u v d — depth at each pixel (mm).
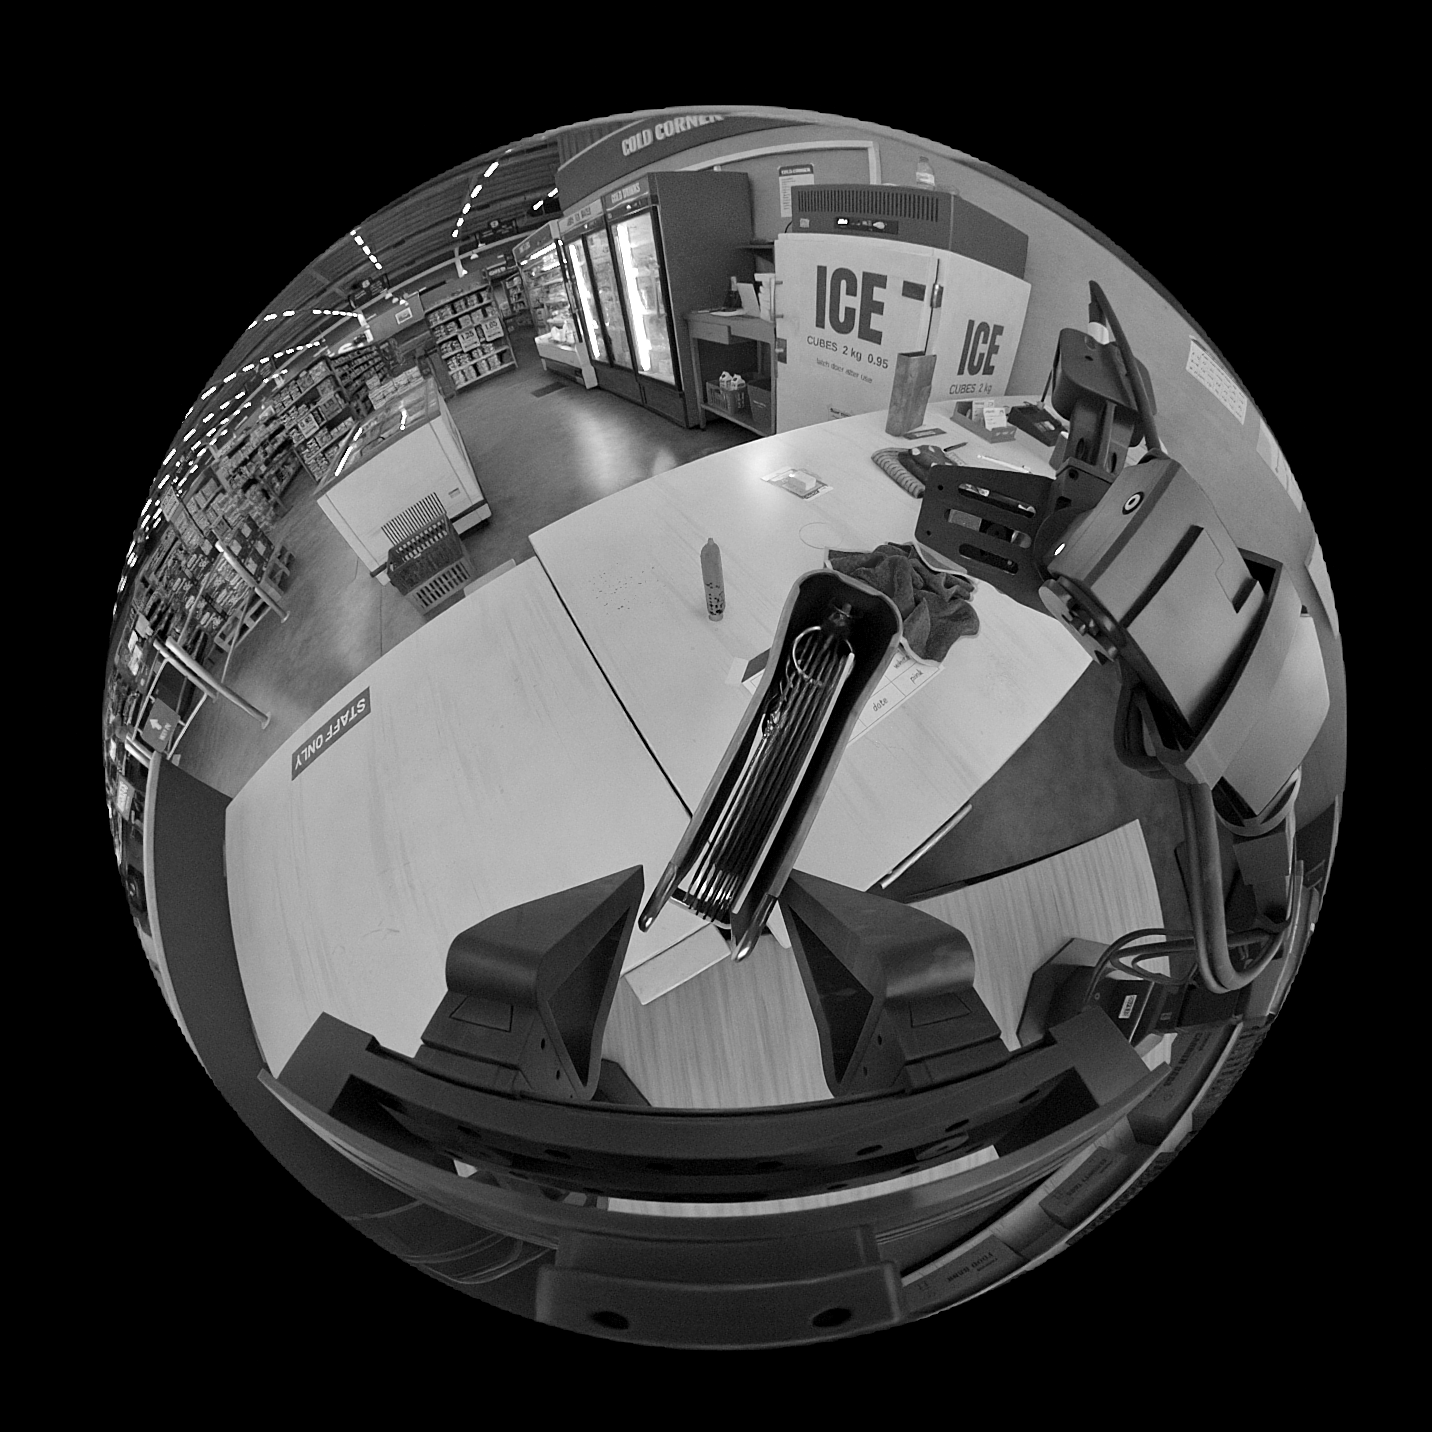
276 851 394
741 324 1515
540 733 452
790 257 917
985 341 915
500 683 489
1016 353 1030
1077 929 410
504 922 73
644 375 2448
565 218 1485
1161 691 71
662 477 676
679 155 934
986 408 696
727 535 581
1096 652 106
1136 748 91
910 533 569
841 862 369
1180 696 63
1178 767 64
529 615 539
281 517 3766
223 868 369
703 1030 413
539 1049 55
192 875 277
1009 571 176
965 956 62
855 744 421
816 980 96
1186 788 66
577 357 2974
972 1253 382
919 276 674
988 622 484
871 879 359
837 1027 83
